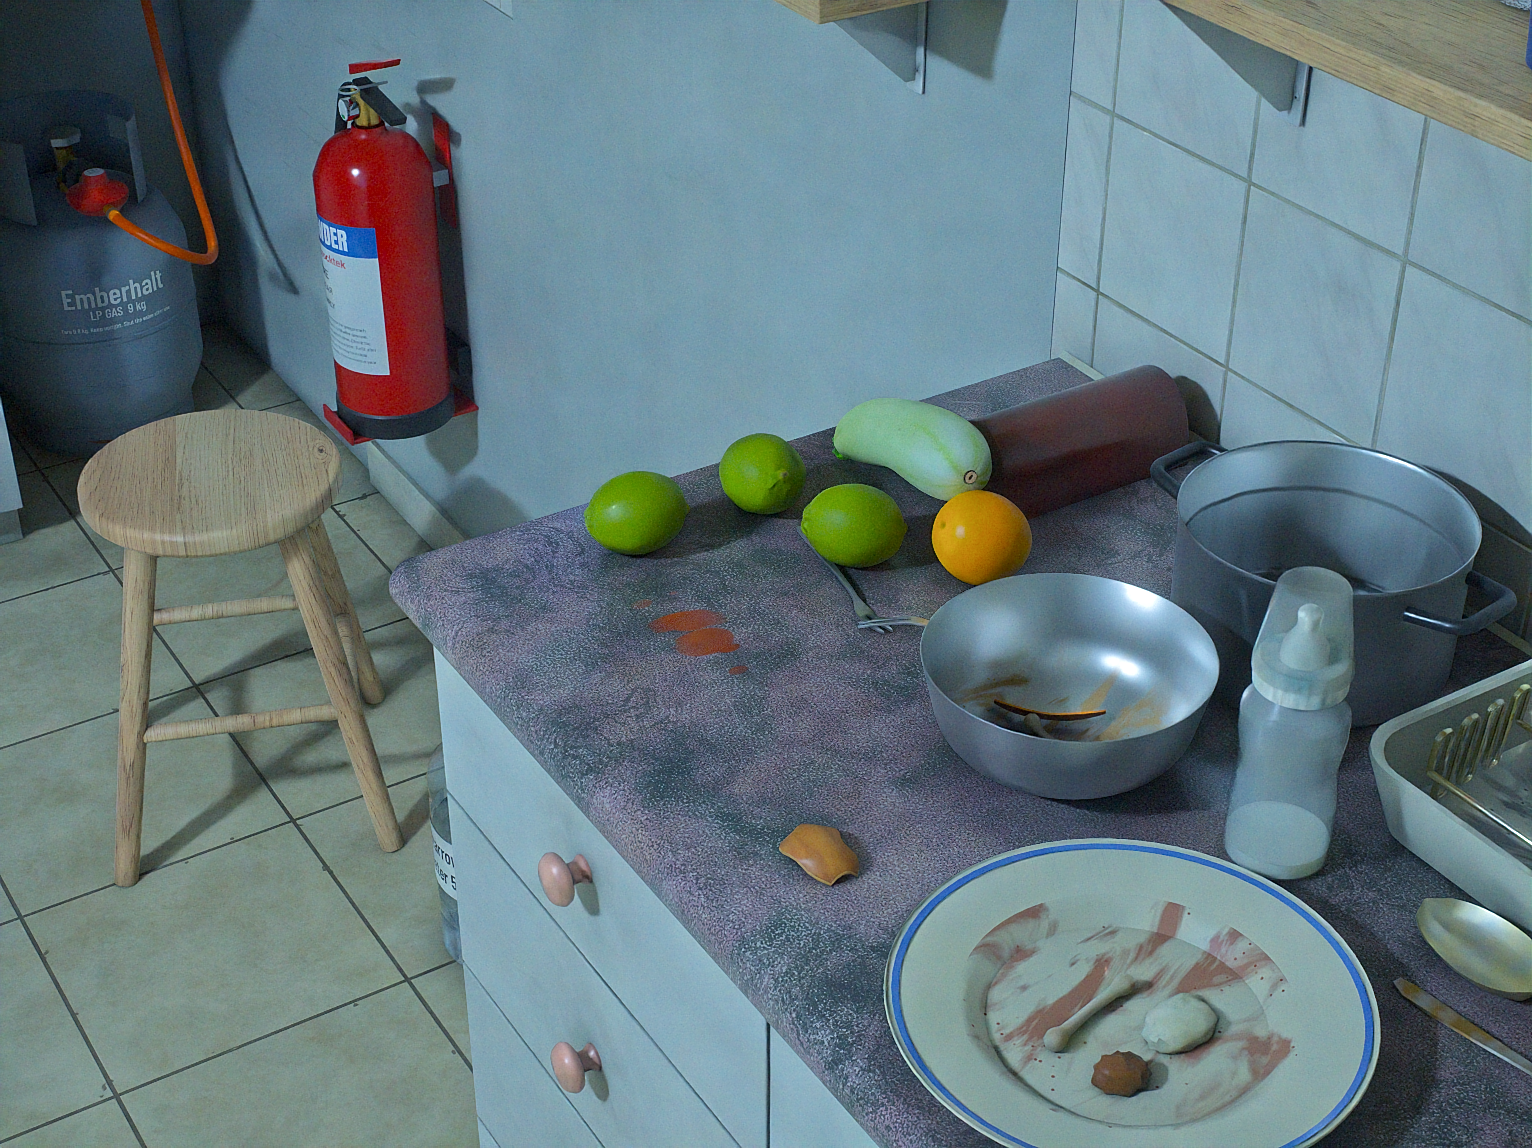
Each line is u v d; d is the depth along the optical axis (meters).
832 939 1.314
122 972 2.607
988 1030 1.246
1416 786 1.416
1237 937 1.292
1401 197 1.538
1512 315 1.487
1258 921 1.298
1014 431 1.679
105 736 2.974
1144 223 1.774
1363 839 1.389
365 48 3.042
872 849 1.380
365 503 3.454
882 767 1.447
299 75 3.288
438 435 3.232
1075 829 1.396
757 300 2.332
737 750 1.461
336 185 2.820
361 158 2.811
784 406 2.348
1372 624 1.433
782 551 1.657
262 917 2.684
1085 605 1.495
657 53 2.361
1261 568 1.626
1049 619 1.501
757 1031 1.386
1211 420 1.773
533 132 2.672
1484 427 1.534
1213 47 1.527
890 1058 1.236
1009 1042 1.238
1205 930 1.302
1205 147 1.689
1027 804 1.416
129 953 2.633
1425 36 1.241
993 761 1.377
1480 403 1.531
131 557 2.576
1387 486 1.570
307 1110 2.432
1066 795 1.378
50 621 3.192
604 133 2.517
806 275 2.234
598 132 2.529
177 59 3.710
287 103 3.365
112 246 3.396
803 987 1.282
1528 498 1.519
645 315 2.561
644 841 1.394
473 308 2.985
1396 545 1.584
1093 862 1.338
